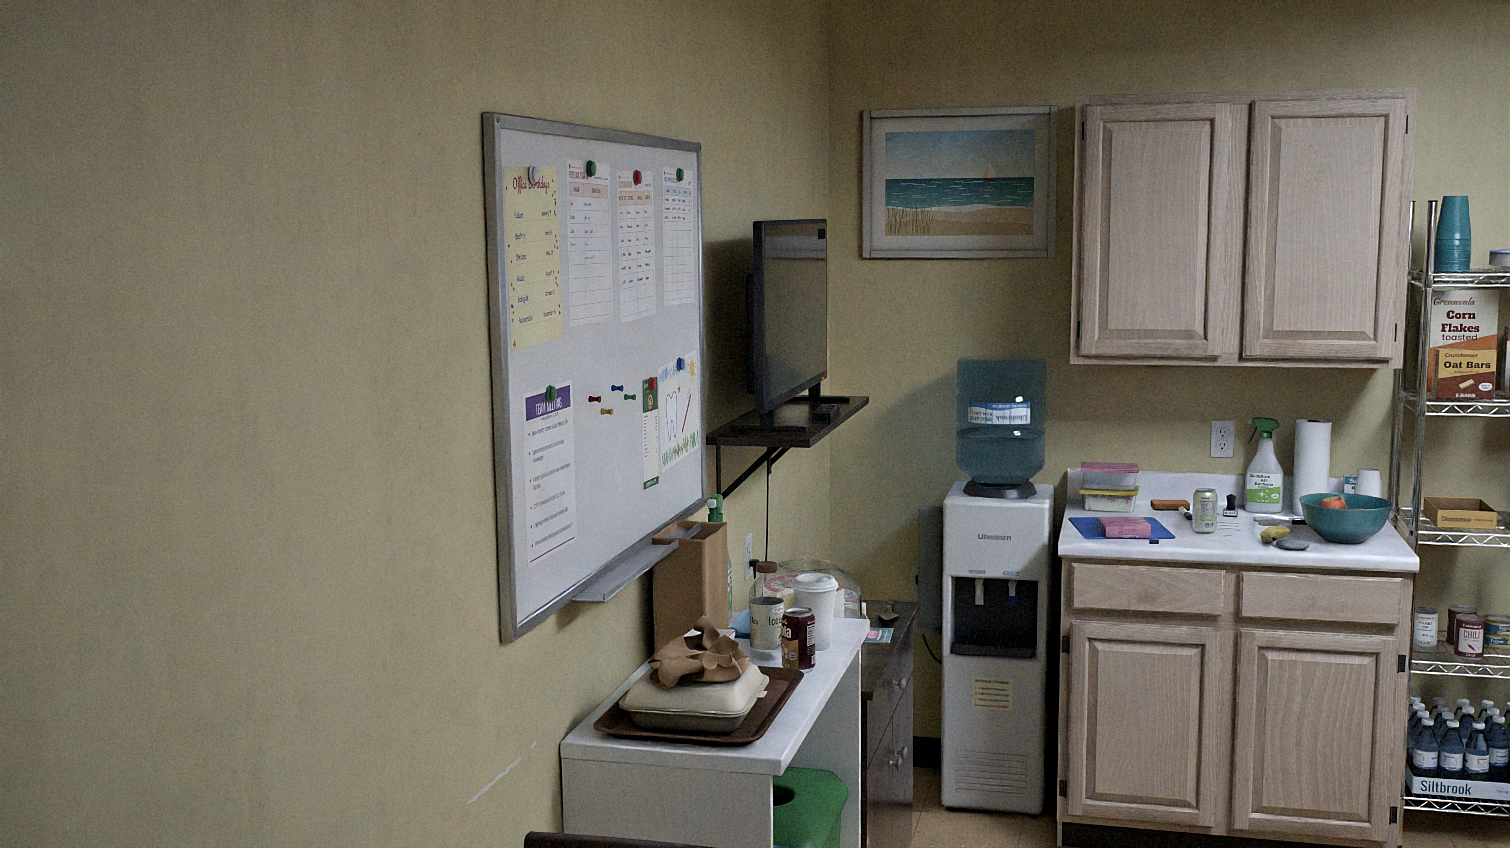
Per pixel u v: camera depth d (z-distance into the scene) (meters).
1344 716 3.978
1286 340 4.171
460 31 2.109
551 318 2.428
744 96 3.666
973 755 4.509
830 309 4.787
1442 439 4.412
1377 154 4.047
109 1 1.385
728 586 3.246
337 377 1.803
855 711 3.313
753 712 2.679
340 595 1.824
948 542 4.433
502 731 2.317
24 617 1.298
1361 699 3.961
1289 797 4.043
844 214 4.733
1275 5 4.349
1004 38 4.541
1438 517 4.168
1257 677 4.028
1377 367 4.139
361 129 1.844
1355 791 3.999
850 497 4.861
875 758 3.519
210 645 1.565
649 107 2.945
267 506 1.663
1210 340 4.213
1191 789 4.108
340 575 1.823
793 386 3.641
